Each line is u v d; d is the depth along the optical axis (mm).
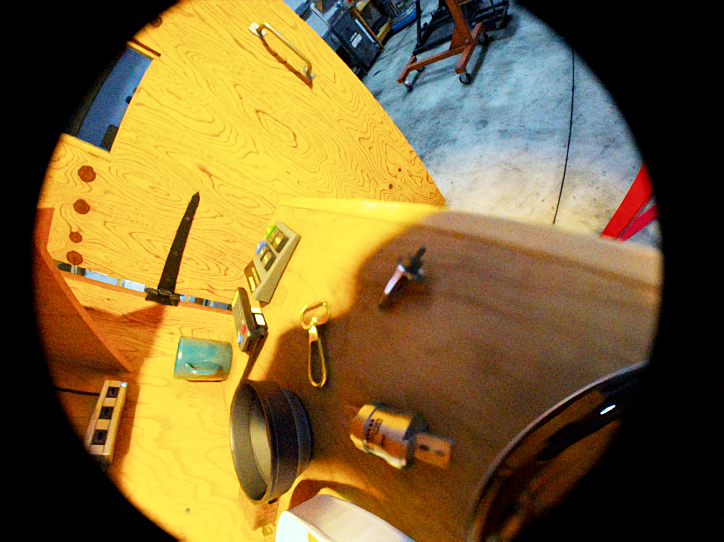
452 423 83
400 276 114
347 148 644
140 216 412
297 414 141
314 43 419
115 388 189
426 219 131
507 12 969
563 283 68
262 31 344
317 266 209
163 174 404
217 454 215
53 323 156
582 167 599
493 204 889
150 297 474
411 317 119
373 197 806
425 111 1428
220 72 357
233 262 625
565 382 57
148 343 338
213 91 373
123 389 197
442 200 1066
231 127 441
